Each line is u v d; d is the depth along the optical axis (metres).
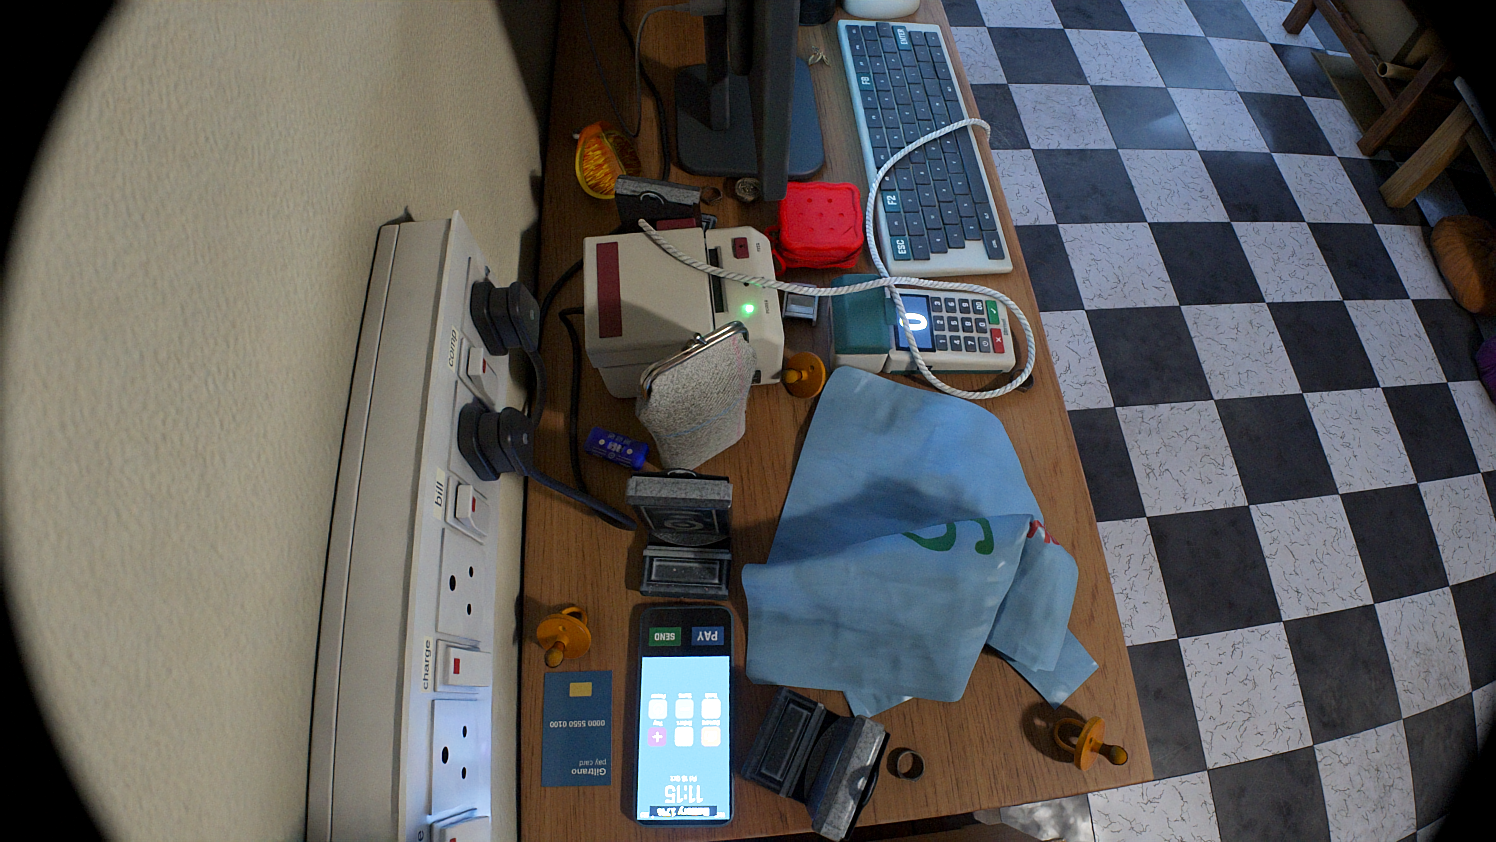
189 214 0.214
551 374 0.629
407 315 0.336
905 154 0.713
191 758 0.194
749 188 0.702
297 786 0.248
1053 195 1.672
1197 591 1.300
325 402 0.300
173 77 0.201
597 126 0.658
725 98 0.691
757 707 0.524
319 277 0.299
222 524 0.225
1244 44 1.957
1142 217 1.656
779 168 0.531
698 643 0.532
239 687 0.224
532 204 0.683
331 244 0.310
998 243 0.680
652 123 0.752
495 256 0.558
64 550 0.155
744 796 0.499
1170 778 1.166
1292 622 1.277
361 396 0.318
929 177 0.706
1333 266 1.625
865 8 0.816
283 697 0.248
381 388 0.320
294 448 0.273
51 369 0.155
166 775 0.181
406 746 0.258
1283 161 1.761
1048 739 0.518
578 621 0.516
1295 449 1.423
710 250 0.565
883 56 0.779
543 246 0.684
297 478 0.274
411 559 0.289
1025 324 0.640
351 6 0.326
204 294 0.222
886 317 0.599
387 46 0.370
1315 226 1.674
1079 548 0.578
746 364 0.488
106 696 0.163
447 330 0.336
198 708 0.202
